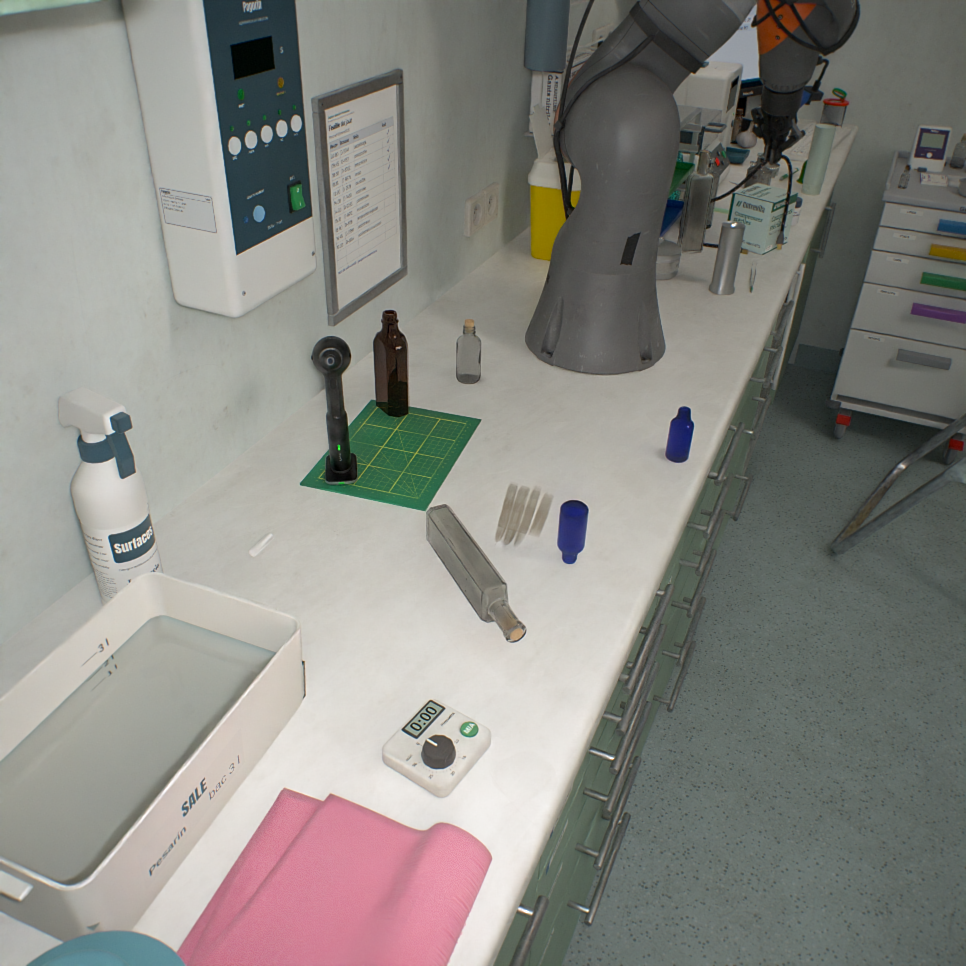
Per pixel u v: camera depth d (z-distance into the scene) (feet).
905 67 9.339
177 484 3.733
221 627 2.907
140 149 3.093
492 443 4.235
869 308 8.974
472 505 3.823
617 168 4.244
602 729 3.860
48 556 3.178
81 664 2.716
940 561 8.224
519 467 4.073
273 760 2.719
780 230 6.416
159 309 3.375
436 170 5.155
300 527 3.665
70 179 2.859
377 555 3.532
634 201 4.352
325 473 3.937
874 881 5.592
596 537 3.664
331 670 3.026
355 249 4.517
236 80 2.987
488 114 5.608
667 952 5.190
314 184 4.088
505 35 5.545
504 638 3.173
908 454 9.314
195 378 3.667
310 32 3.784
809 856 5.722
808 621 7.517
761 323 5.442
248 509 3.756
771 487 9.137
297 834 2.480
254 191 3.218
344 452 3.879
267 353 4.085
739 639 7.318
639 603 3.351
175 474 3.705
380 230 4.698
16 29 2.560
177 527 3.643
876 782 6.202
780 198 6.298
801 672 7.035
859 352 9.236
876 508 8.884
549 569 3.490
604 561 3.539
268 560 3.489
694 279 5.995
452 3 4.835
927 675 7.046
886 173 9.909
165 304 3.398
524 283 5.858
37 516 3.085
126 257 3.159
